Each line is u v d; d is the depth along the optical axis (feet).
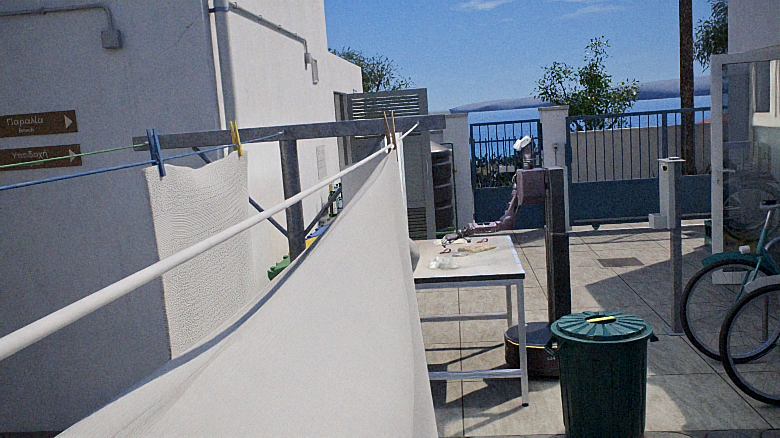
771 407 12.954
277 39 17.178
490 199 32.728
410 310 3.362
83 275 12.929
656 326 17.992
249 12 14.603
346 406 1.386
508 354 15.456
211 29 12.404
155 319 12.922
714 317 18.368
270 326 1.550
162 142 6.270
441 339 18.219
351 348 1.654
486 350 17.138
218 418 0.996
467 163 32.412
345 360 1.581
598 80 55.152
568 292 15.004
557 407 13.626
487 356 16.717
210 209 4.117
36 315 13.134
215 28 12.622
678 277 17.140
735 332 17.111
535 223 32.694
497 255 15.096
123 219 12.698
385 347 1.790
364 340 1.735
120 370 13.137
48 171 12.698
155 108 12.342
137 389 0.847
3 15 12.287
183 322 3.656
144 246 12.735
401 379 1.738
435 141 32.646
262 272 14.699
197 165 12.422
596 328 11.575
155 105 12.334
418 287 13.636
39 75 12.452
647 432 12.345
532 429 12.779
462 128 32.200
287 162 6.177
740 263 15.055
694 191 31.334
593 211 31.879
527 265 25.941
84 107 12.461
